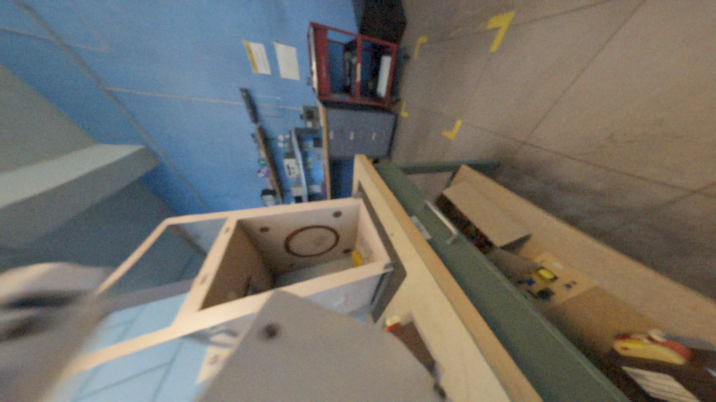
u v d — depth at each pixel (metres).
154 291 0.743
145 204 1.817
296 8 1.365
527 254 0.509
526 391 0.154
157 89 1.419
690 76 0.421
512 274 0.508
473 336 0.181
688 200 0.434
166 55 1.323
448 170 0.690
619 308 0.371
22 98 1.236
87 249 1.379
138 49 1.274
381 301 0.460
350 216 0.540
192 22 1.262
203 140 1.737
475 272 0.279
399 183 0.493
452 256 0.300
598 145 0.534
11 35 1.150
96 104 1.388
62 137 1.351
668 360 0.300
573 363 0.200
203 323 0.242
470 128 0.929
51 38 1.178
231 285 0.344
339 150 1.625
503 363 0.166
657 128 0.454
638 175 0.482
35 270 0.051
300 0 1.347
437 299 0.223
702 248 0.429
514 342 0.207
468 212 0.554
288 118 1.852
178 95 1.475
